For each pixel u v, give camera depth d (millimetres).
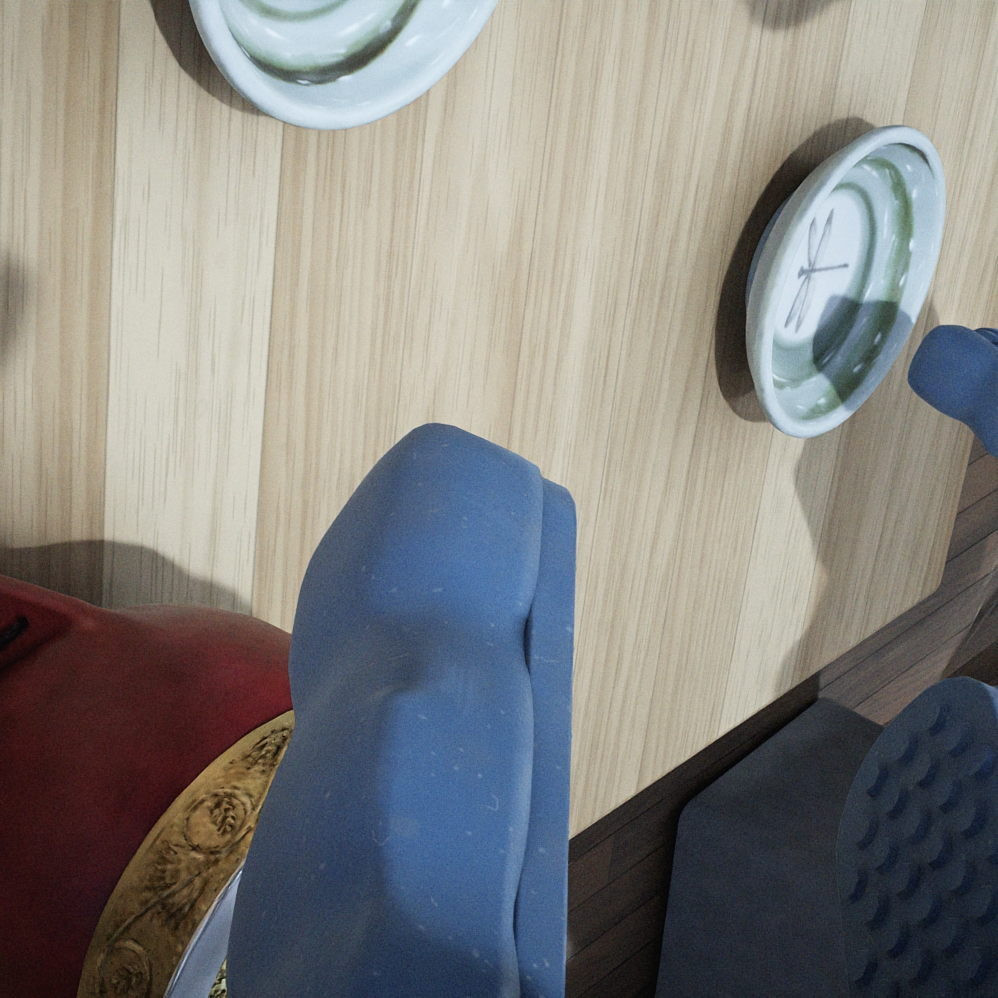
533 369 560
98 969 352
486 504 154
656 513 639
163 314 444
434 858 128
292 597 514
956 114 700
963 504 3199
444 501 153
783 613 735
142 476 457
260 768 360
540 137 525
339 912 126
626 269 577
